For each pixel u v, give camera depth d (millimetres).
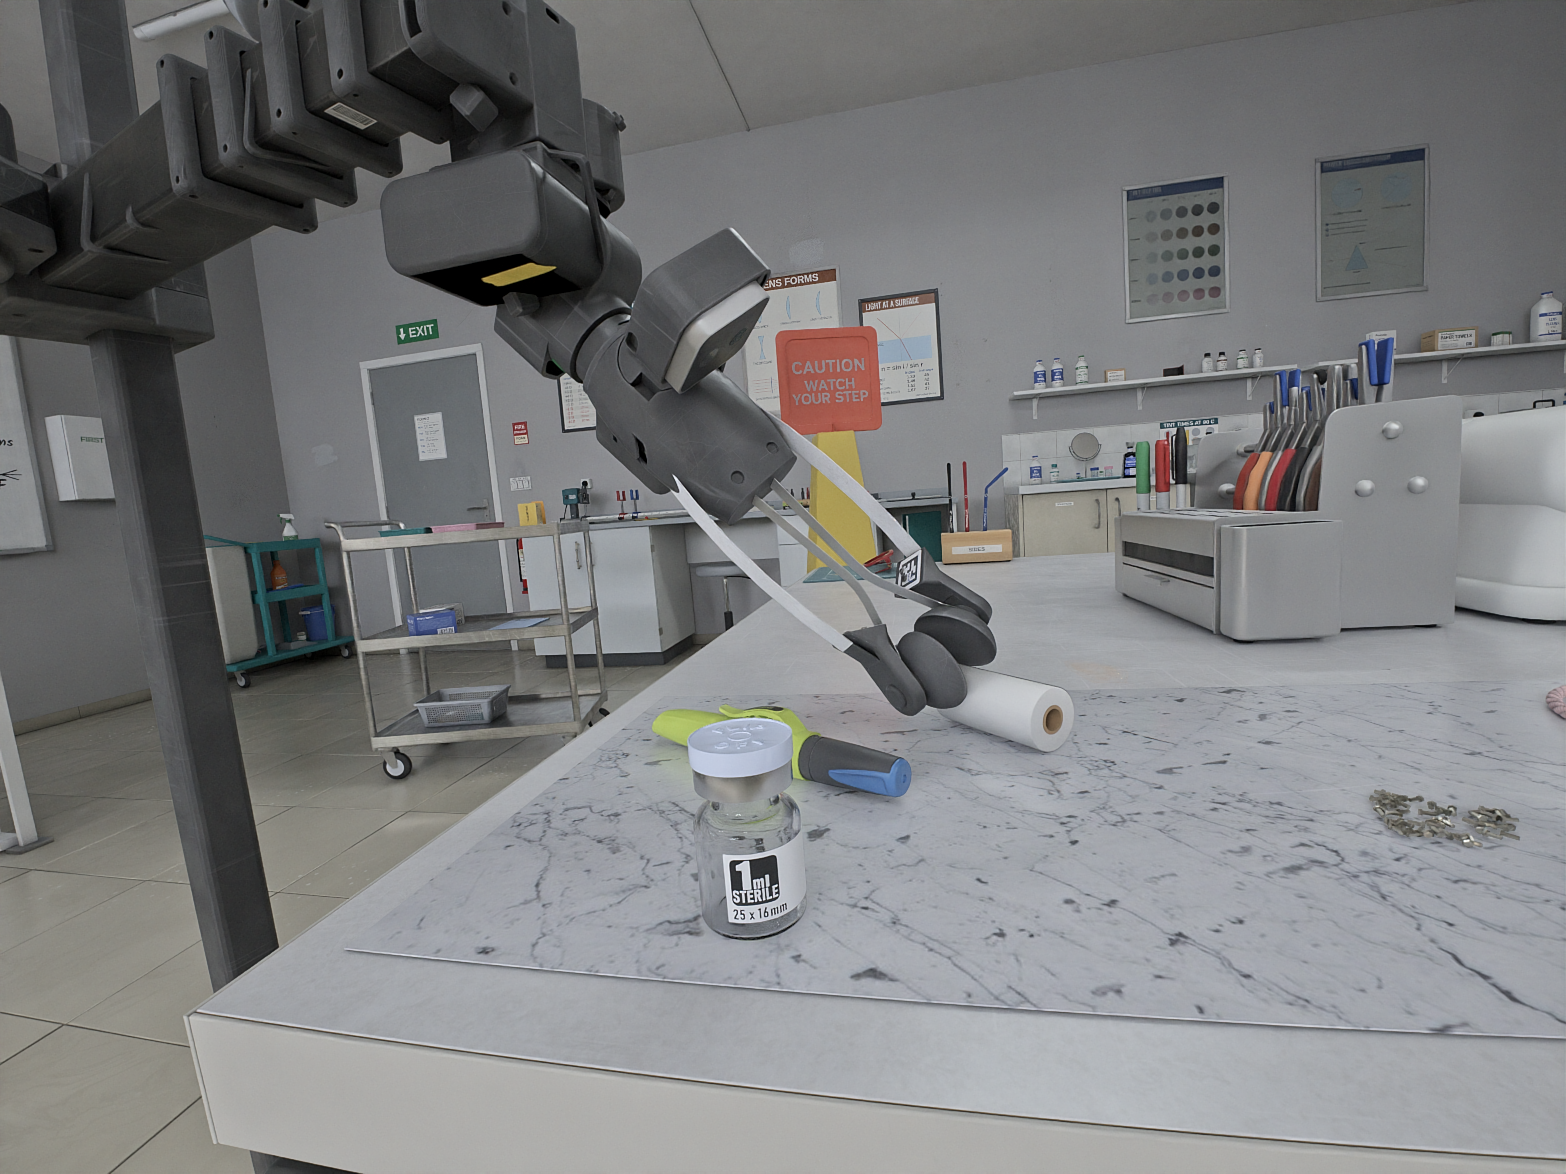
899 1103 121
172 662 462
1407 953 144
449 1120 142
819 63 3391
